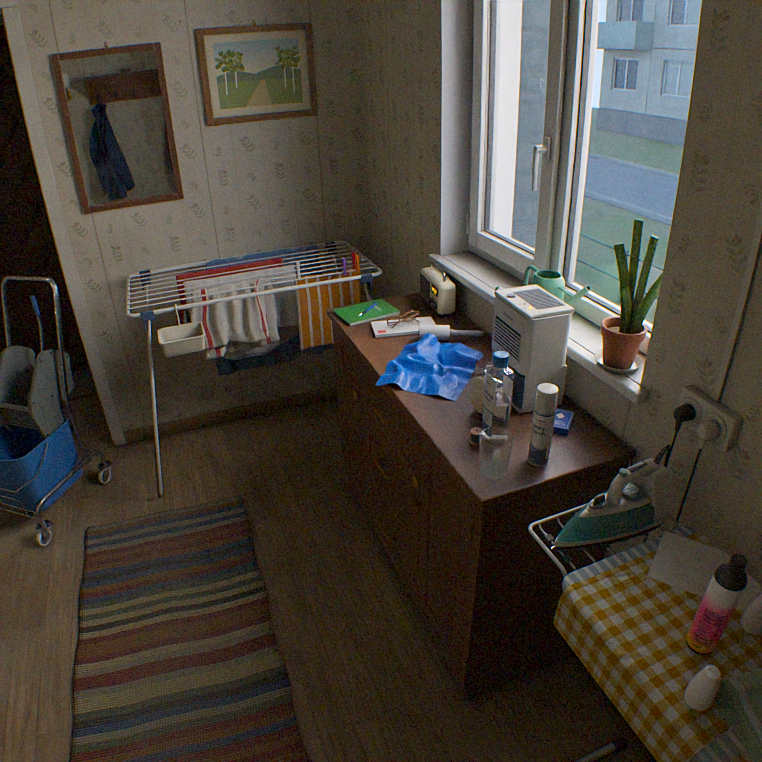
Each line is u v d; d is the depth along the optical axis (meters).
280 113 2.506
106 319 2.678
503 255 2.007
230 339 2.459
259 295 2.293
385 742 1.630
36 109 2.150
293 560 2.281
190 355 2.919
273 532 2.420
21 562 2.274
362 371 2.007
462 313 2.185
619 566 1.087
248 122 2.494
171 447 2.967
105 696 1.752
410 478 1.759
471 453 1.423
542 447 1.341
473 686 1.704
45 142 2.221
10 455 2.484
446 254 2.259
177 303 2.770
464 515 1.422
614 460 1.385
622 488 1.132
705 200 1.064
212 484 2.702
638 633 0.952
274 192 2.686
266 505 2.567
